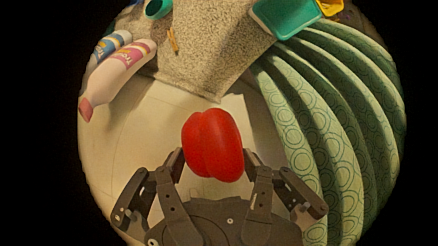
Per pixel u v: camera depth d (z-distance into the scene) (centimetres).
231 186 22.1
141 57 10.6
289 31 13.1
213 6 11.1
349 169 8.8
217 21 15.0
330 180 14.6
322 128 15.1
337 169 10.7
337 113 17.5
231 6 11.9
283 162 46.6
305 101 19.1
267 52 35.3
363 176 7.7
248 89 66.7
